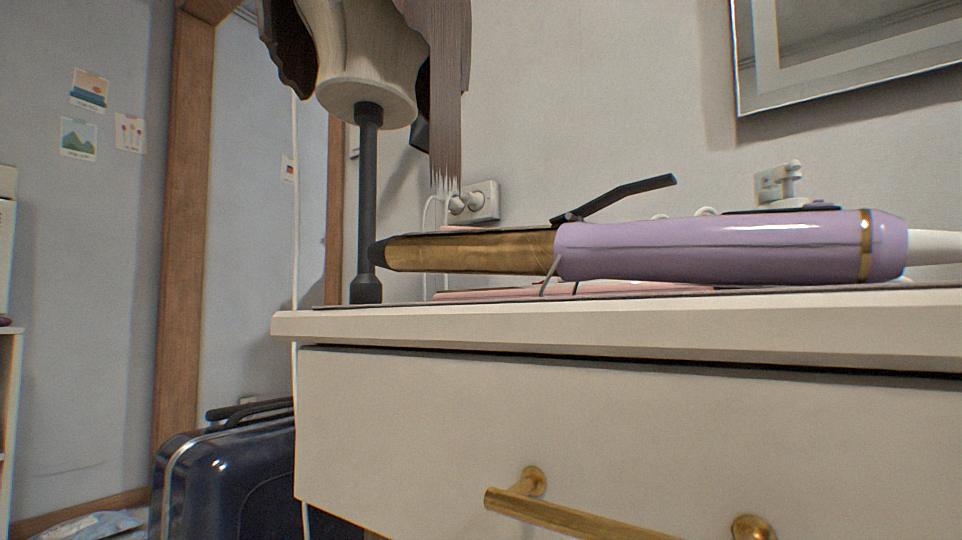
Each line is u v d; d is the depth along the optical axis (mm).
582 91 675
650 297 174
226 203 1938
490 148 776
